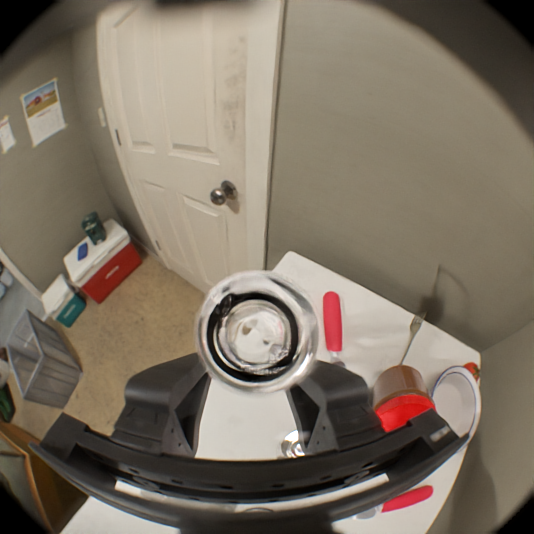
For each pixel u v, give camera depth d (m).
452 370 0.242
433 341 0.326
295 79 0.242
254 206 0.506
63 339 0.947
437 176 0.232
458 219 0.249
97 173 1.097
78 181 0.970
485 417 0.200
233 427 0.233
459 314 0.357
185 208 0.755
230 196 0.537
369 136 0.260
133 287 1.331
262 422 0.242
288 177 0.410
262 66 0.231
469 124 0.137
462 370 0.237
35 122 0.366
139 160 0.674
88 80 0.401
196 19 0.168
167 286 1.367
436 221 0.282
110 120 0.545
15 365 0.421
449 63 0.087
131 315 1.188
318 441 0.061
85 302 1.168
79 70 0.347
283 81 0.254
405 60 0.128
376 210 0.349
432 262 0.338
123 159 0.727
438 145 0.197
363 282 0.497
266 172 0.411
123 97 0.435
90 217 0.975
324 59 0.191
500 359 0.259
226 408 0.252
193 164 0.533
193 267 1.126
